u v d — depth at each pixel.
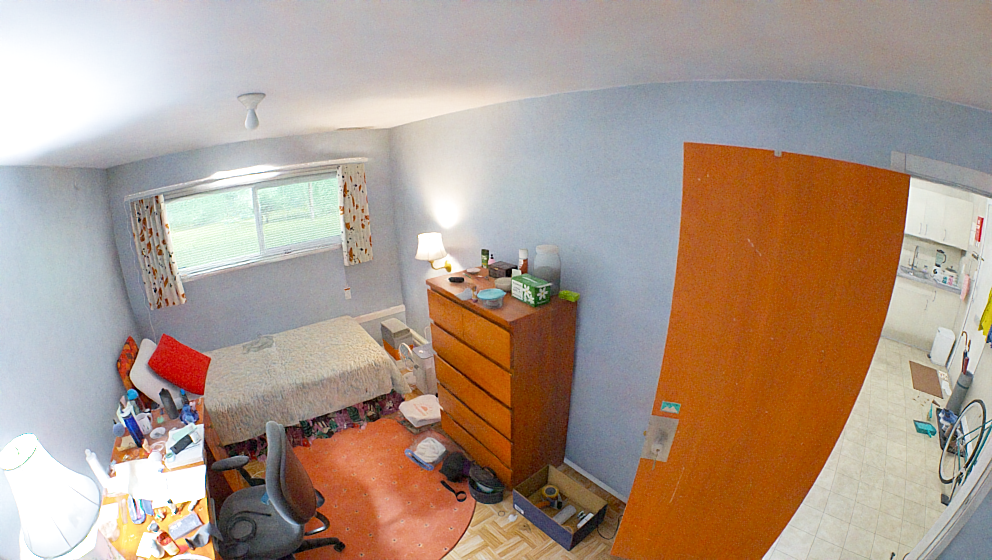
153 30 0.418
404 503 2.028
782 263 0.948
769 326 1.012
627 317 1.783
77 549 0.451
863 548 1.044
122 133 1.111
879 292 0.785
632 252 1.689
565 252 2.035
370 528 1.818
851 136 0.816
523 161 2.142
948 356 2.131
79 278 1.408
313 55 0.872
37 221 0.939
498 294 1.854
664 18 0.665
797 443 1.027
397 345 3.484
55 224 1.140
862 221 0.777
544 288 1.864
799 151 0.990
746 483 1.162
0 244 0.611
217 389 2.261
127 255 2.243
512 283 1.977
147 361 1.969
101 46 0.367
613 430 1.982
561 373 2.061
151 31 0.418
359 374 2.738
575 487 1.976
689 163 1.016
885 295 0.774
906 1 0.229
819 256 0.880
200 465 1.287
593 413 2.091
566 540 1.661
